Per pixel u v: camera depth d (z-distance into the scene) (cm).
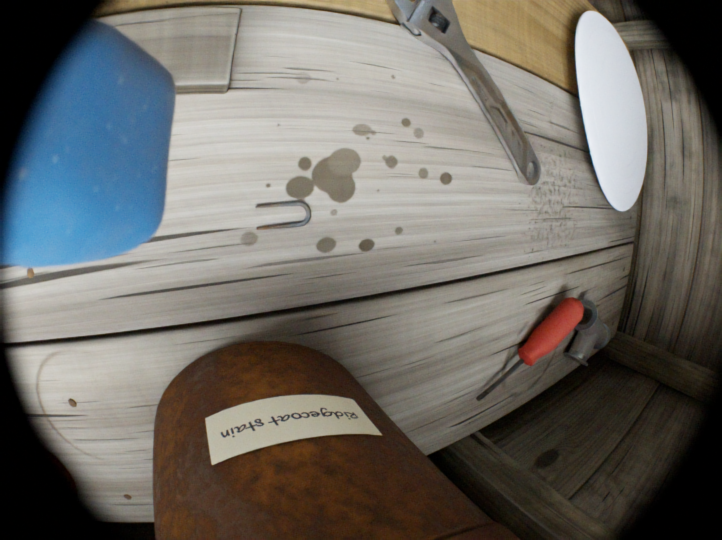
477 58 20.3
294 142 17.5
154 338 16.1
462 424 31.0
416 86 20.0
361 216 20.5
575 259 34.3
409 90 19.8
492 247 26.5
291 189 18.0
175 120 14.1
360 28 17.2
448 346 26.8
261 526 7.3
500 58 23.3
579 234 33.6
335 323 21.4
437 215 23.1
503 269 28.0
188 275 16.4
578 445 32.7
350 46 17.3
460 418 30.5
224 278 17.5
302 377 16.1
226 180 16.3
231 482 9.0
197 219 16.0
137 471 16.5
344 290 21.1
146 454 16.8
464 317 26.8
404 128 20.4
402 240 22.2
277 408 13.0
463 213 24.2
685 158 35.5
